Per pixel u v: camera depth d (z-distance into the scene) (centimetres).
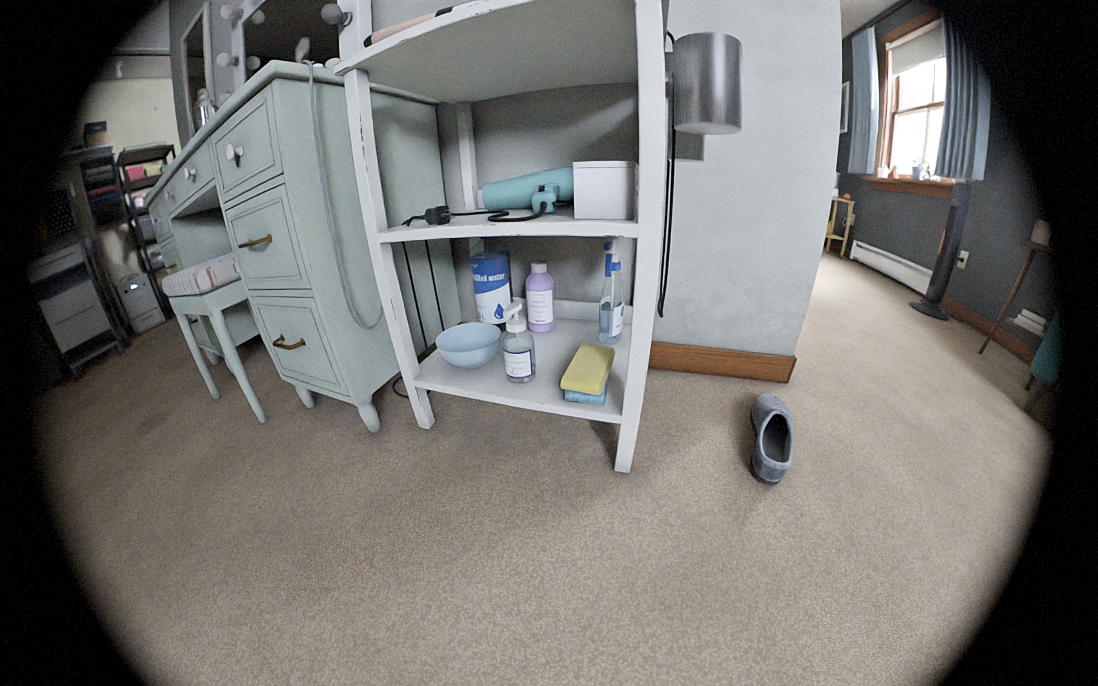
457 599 36.7
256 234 48.1
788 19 37.3
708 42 25.8
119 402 75.1
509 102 65.9
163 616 22.9
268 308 57.7
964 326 98.4
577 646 30.7
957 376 64.5
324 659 26.4
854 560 31.9
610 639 31.1
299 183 41.0
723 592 34.1
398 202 64.5
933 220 124.7
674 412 70.3
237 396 81.5
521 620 34.2
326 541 43.1
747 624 29.3
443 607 35.5
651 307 40.4
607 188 38.3
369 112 40.5
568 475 56.9
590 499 51.8
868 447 50.7
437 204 78.0
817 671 20.9
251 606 30.1
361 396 61.5
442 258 84.1
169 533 36.3
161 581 27.7
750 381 78.1
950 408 53.2
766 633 27.5
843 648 21.9
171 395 81.3
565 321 84.6
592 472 57.1
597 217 40.6
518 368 58.2
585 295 84.7
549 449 63.1
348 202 51.7
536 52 40.2
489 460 61.0
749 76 47.1
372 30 62.5
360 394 61.2
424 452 63.1
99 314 106.0
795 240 60.0
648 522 46.5
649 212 34.9
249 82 30.9
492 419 72.1
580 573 40.0
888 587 26.0
